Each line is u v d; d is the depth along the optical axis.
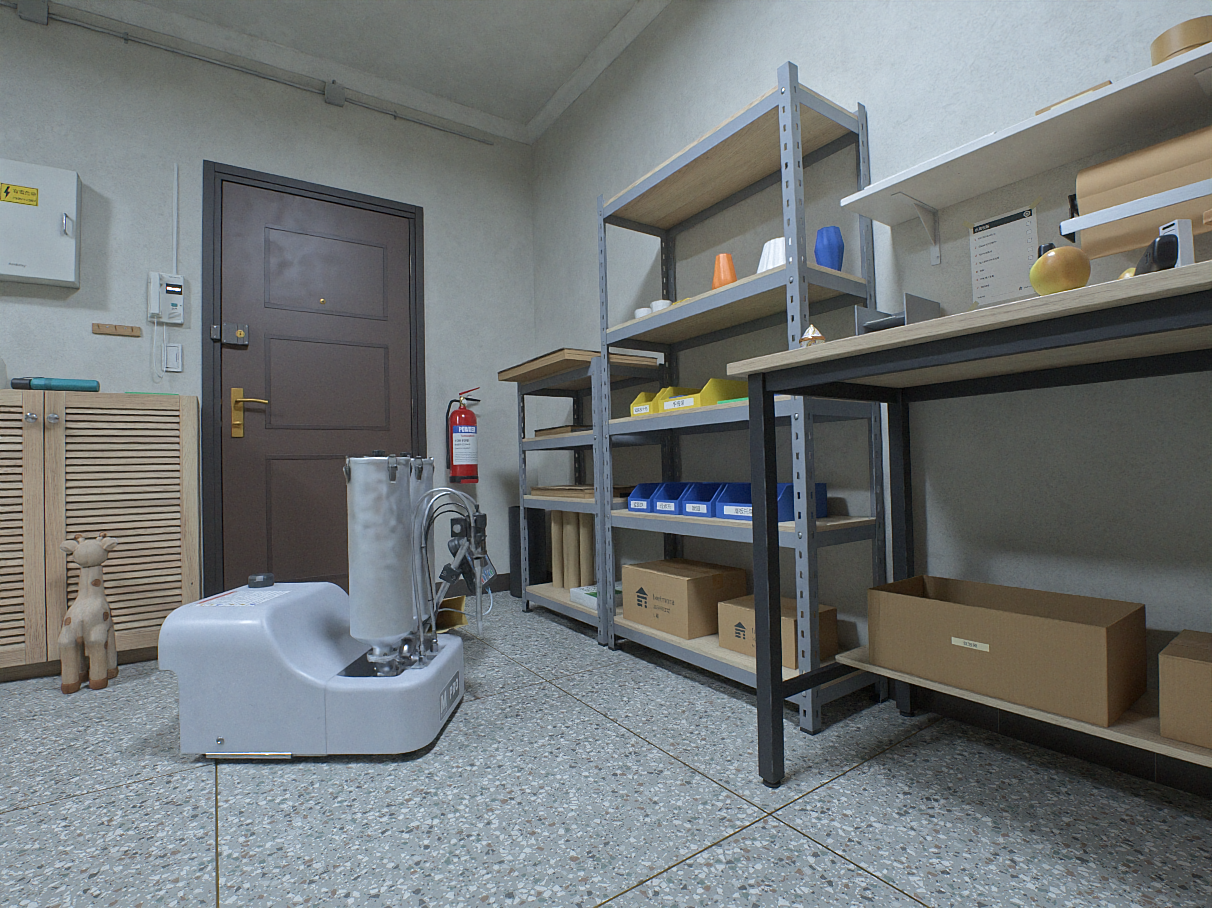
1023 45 1.325
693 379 2.288
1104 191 1.074
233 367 2.546
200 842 1.044
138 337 2.355
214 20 2.456
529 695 1.733
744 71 2.047
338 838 1.057
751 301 1.777
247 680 1.337
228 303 2.542
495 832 1.071
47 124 2.200
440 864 0.983
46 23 2.188
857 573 1.707
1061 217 1.274
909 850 0.981
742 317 1.970
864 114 1.650
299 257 2.710
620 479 2.704
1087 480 1.242
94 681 1.808
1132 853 0.938
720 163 1.864
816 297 1.748
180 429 2.148
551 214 3.232
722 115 2.140
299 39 2.597
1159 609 1.141
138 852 1.012
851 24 1.695
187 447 2.158
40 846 1.024
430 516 1.641
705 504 1.795
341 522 2.780
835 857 0.973
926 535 1.538
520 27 2.581
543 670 1.948
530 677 1.884
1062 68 1.263
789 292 1.469
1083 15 1.226
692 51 2.269
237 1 2.361
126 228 2.340
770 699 1.191
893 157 1.599
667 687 1.769
